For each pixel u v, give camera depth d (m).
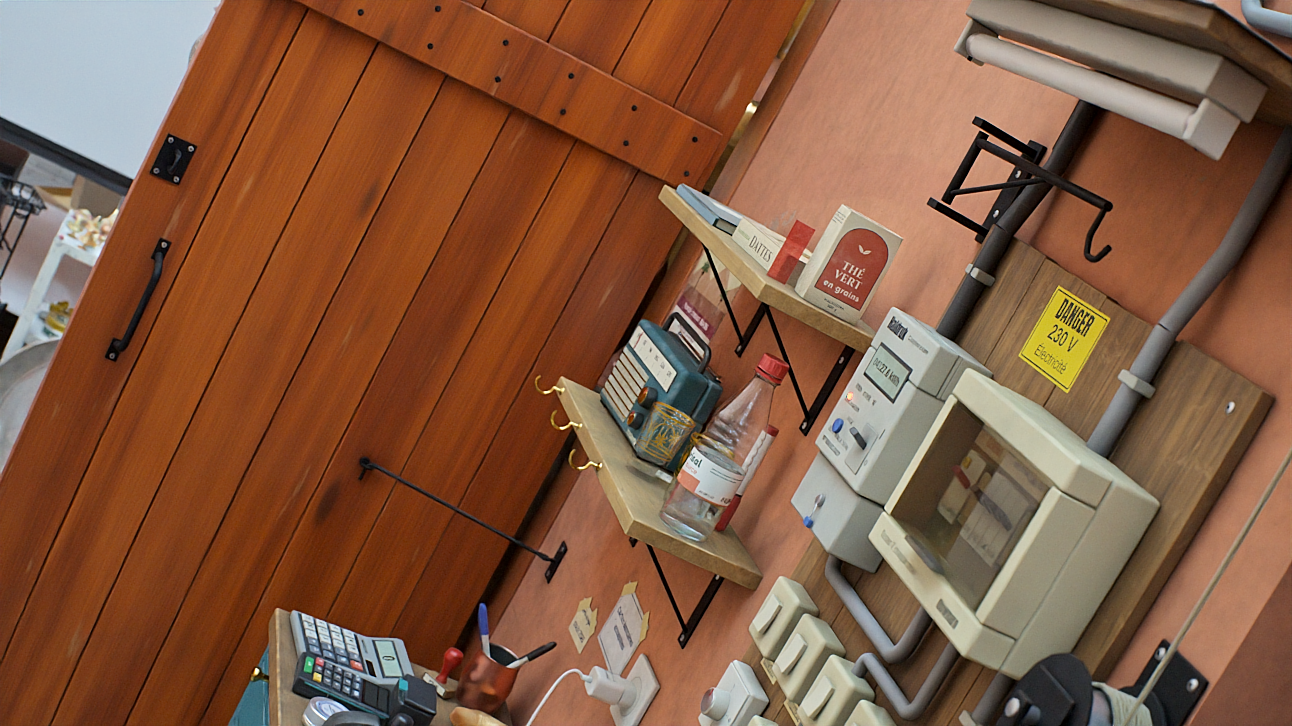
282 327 2.449
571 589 2.471
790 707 1.715
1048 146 1.758
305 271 2.430
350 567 2.629
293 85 2.324
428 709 2.184
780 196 2.387
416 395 2.560
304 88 2.331
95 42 4.394
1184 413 1.339
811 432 1.984
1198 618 1.247
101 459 2.426
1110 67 1.394
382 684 2.286
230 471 2.502
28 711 2.530
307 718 2.087
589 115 2.470
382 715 2.179
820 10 2.549
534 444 2.659
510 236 2.517
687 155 2.546
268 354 2.456
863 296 1.872
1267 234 1.361
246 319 2.425
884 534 1.509
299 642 2.269
